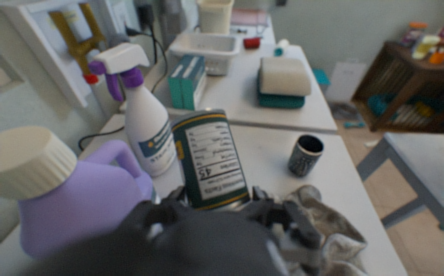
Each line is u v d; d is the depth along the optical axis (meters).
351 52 2.062
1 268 0.325
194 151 0.206
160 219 0.168
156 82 0.738
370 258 0.346
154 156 0.403
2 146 0.155
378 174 1.638
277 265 0.078
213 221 0.090
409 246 1.256
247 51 0.995
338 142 0.549
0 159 0.146
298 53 1.000
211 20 0.872
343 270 0.298
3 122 0.367
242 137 0.551
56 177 0.167
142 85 0.331
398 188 1.550
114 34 0.601
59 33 0.425
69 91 0.464
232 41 0.844
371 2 1.756
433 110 1.997
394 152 0.591
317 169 0.479
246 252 0.073
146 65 0.335
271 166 0.482
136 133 0.351
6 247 0.345
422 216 1.398
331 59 2.134
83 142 0.548
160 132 0.389
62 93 0.471
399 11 1.786
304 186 0.407
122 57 0.279
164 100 0.666
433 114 1.984
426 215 1.405
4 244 0.348
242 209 0.146
